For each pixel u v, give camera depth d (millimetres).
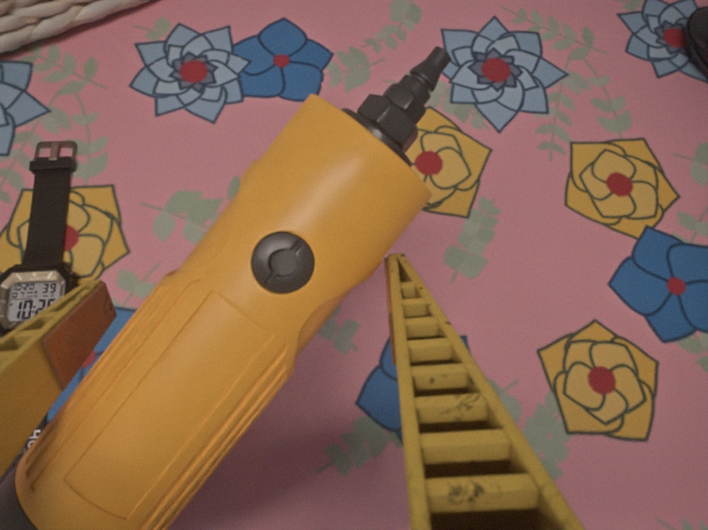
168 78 343
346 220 116
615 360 300
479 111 351
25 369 116
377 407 283
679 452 286
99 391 123
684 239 329
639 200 337
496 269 314
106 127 328
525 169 339
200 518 259
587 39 378
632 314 310
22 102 330
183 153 326
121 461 121
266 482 267
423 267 311
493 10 382
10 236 301
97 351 283
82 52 345
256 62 352
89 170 318
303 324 123
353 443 276
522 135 347
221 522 259
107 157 321
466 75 361
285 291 118
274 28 363
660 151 350
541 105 356
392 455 275
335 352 291
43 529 122
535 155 343
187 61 349
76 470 122
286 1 371
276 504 264
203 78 345
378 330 297
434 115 348
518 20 380
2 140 320
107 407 121
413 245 316
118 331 287
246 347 120
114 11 350
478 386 88
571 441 284
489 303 307
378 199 117
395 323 110
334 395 283
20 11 314
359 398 284
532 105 356
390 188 117
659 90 367
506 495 69
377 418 281
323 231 116
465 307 305
